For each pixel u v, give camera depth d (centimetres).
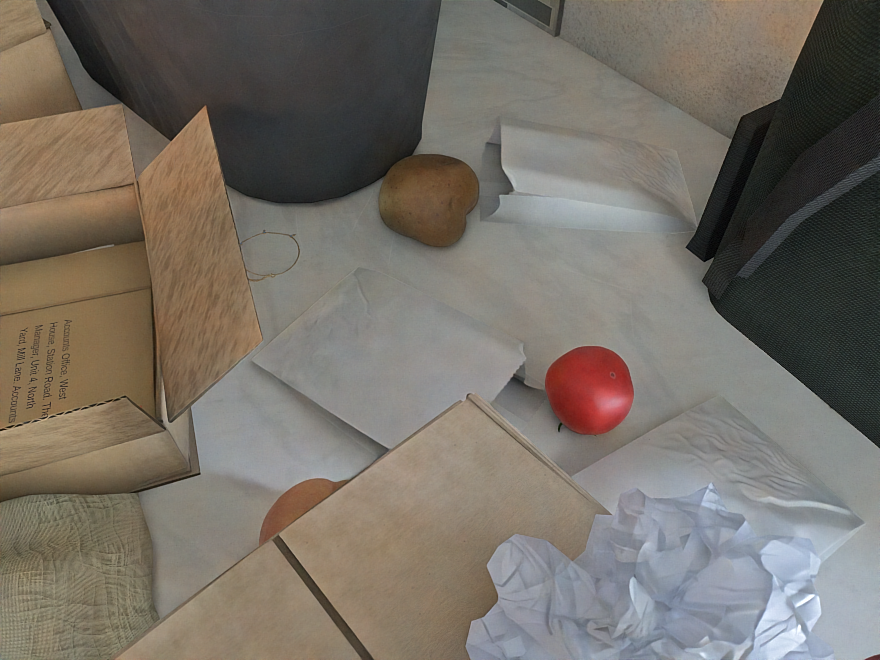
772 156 46.6
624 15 78.7
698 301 59.9
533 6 88.3
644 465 46.8
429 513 26.0
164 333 47.1
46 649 37.3
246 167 63.3
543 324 58.0
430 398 48.6
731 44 69.8
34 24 63.6
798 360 52.4
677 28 74.0
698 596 16.1
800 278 48.6
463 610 23.8
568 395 47.0
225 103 57.2
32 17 63.1
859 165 37.4
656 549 17.2
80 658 38.5
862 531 46.9
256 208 66.5
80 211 58.4
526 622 17.8
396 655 22.9
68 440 38.6
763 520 44.4
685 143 74.2
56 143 59.3
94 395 50.0
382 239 64.1
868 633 42.8
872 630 42.9
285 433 51.0
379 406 49.2
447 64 83.4
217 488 48.1
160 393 44.6
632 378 54.6
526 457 27.6
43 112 68.4
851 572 45.1
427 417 47.6
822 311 48.3
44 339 53.3
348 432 51.0
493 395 48.0
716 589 15.7
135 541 44.4
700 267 62.5
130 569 43.0
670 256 63.3
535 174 63.6
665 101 79.1
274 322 57.6
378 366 51.5
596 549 19.9
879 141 36.6
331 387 51.2
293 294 59.6
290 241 63.7
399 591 24.2
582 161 66.8
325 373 52.1
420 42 60.1
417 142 71.9
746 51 68.9
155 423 41.0
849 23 38.6
